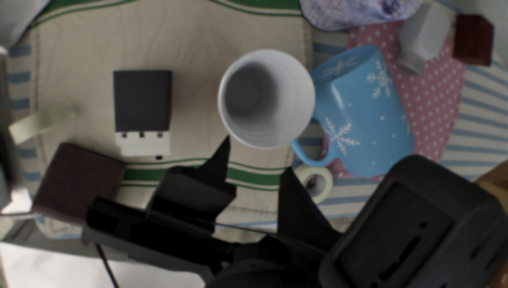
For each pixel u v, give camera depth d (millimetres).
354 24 237
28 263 324
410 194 59
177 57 270
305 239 167
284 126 241
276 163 353
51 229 308
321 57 308
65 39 228
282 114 254
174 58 270
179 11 249
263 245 104
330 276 68
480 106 406
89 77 253
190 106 296
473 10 422
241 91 302
